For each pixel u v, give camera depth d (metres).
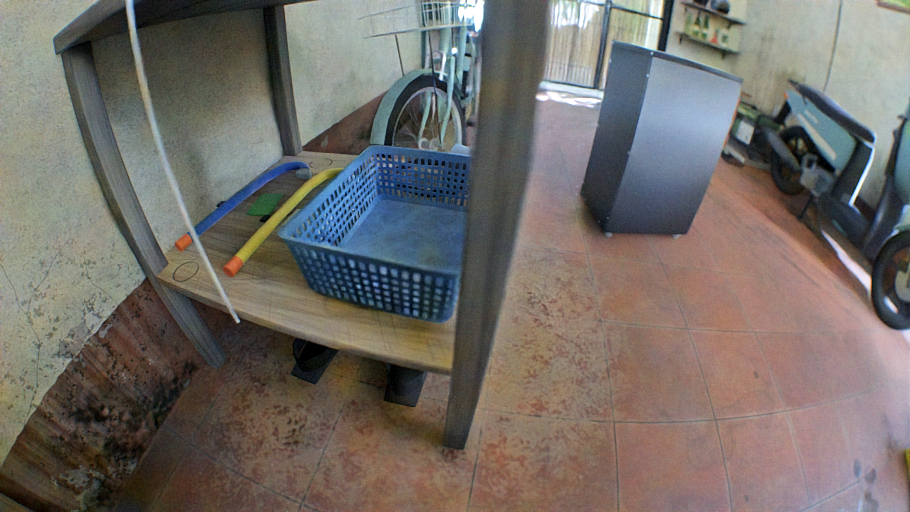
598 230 1.188
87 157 0.350
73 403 0.301
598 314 0.852
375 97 1.569
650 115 0.866
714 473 0.434
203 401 0.588
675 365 0.689
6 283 0.205
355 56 1.275
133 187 0.459
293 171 0.832
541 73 0.185
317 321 0.442
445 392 0.673
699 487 0.420
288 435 0.562
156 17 0.324
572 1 2.815
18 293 0.227
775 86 1.945
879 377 0.399
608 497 0.454
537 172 1.582
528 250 1.086
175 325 0.585
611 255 1.065
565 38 3.062
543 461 0.535
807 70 1.478
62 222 0.314
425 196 0.688
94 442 0.324
